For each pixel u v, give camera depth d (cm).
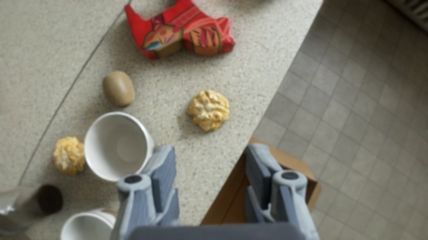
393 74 116.7
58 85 34.7
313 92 113.6
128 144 33.5
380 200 108.3
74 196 32.8
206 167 34.1
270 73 36.0
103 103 34.6
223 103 33.5
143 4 36.7
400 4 118.0
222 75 35.7
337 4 120.3
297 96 113.0
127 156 33.3
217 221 104.6
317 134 111.2
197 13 33.1
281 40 36.7
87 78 35.0
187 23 32.9
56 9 36.2
